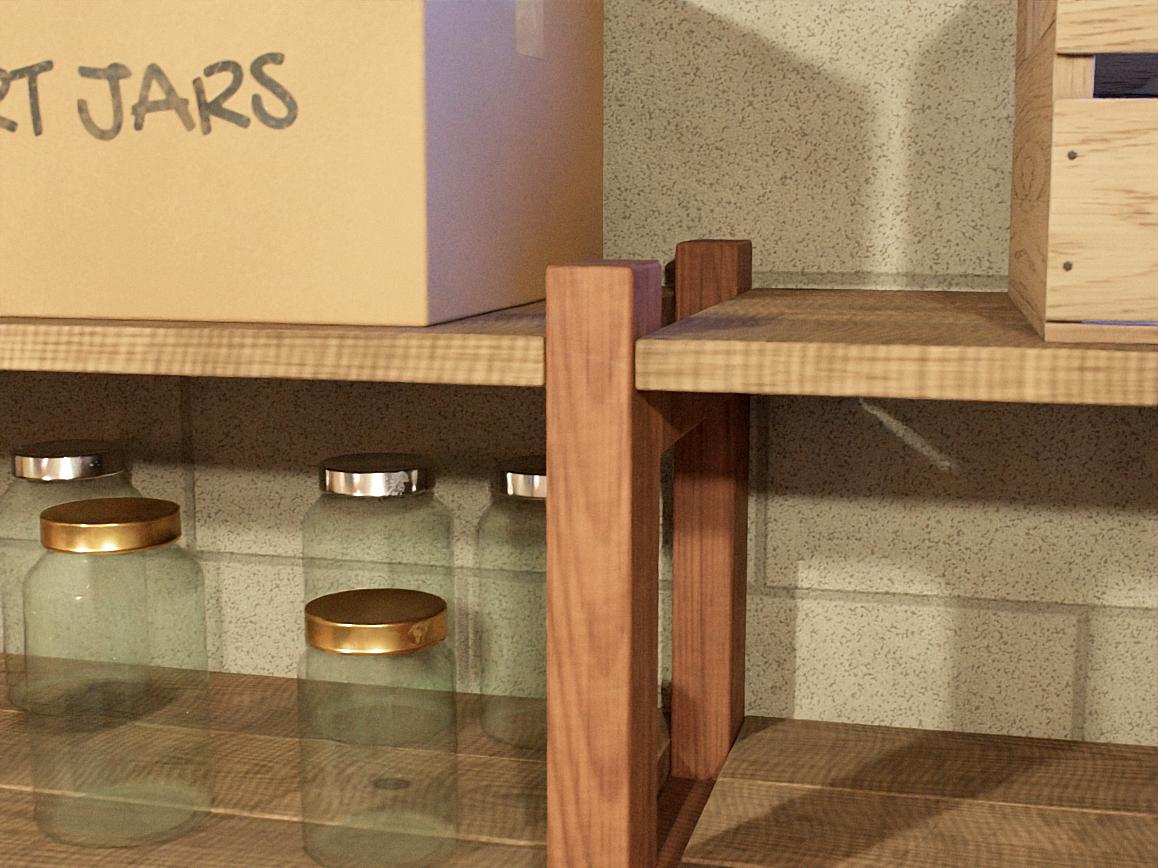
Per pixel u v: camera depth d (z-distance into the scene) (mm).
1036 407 975
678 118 1004
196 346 715
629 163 1016
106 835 845
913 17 960
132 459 1135
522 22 820
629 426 669
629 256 1024
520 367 678
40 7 743
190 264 740
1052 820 866
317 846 833
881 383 642
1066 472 976
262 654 1132
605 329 665
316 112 712
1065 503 979
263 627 1128
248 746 983
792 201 994
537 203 858
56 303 764
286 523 1112
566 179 908
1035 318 700
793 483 1019
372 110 704
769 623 1037
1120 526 973
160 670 1137
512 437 1062
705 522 967
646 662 717
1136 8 620
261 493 1113
